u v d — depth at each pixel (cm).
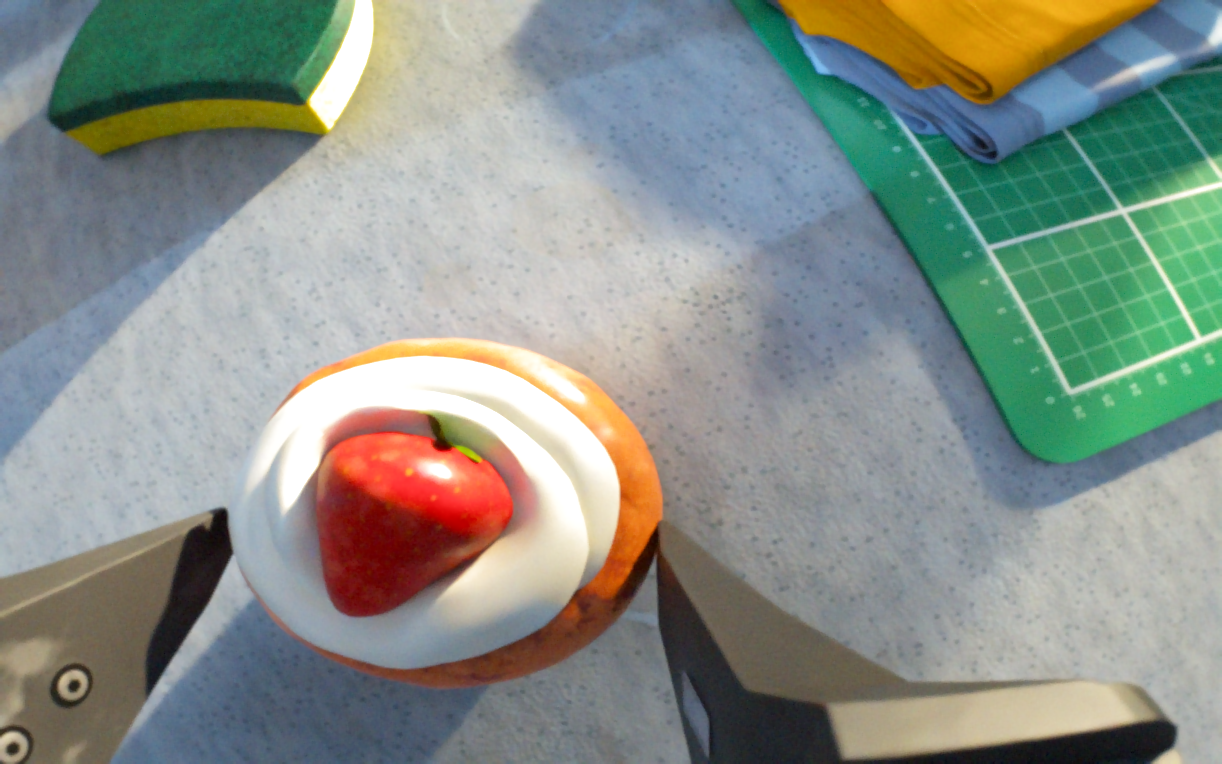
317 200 18.1
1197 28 17.8
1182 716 14.8
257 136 18.6
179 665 15.4
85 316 17.5
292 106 16.8
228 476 16.5
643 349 17.1
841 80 18.5
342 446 9.5
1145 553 15.8
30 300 17.6
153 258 17.8
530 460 10.2
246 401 16.9
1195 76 18.9
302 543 9.7
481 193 18.1
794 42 18.8
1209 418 16.6
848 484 16.4
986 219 17.5
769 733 5.8
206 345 17.3
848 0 17.6
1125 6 17.0
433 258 17.7
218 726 15.1
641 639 15.6
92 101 16.0
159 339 17.3
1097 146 18.1
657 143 18.4
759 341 17.1
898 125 18.2
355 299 17.5
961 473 16.4
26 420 16.9
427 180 18.2
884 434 16.6
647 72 18.9
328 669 15.5
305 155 18.5
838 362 17.0
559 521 9.9
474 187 18.1
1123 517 16.1
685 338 17.2
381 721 15.2
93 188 18.4
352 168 18.3
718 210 17.9
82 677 8.1
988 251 17.3
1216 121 18.4
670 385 16.9
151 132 18.3
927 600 15.7
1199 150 18.2
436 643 9.4
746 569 16.0
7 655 7.0
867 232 17.8
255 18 16.5
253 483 10.3
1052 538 16.0
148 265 17.8
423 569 9.3
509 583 9.6
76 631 8.2
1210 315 16.9
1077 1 17.2
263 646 15.6
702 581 9.4
